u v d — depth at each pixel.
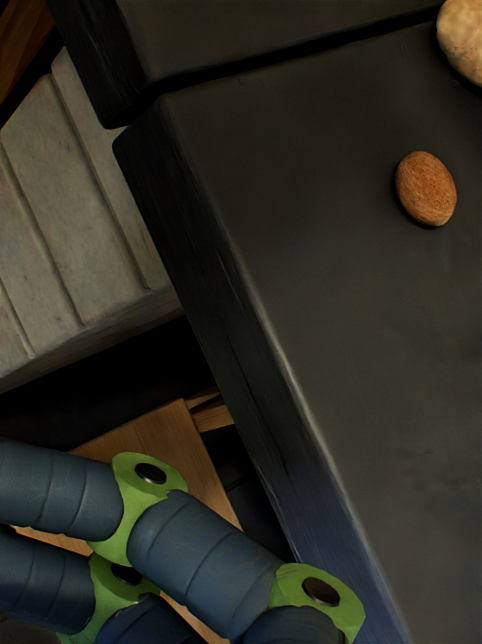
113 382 1.158
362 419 0.308
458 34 0.344
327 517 0.308
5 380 0.677
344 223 0.323
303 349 0.303
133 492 0.162
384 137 0.341
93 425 1.133
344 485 0.300
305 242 0.313
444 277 0.340
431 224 0.329
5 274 0.531
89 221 0.430
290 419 0.305
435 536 0.313
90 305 0.460
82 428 1.126
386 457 0.310
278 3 0.329
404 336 0.325
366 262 0.324
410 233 0.337
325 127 0.328
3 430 1.078
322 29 0.337
